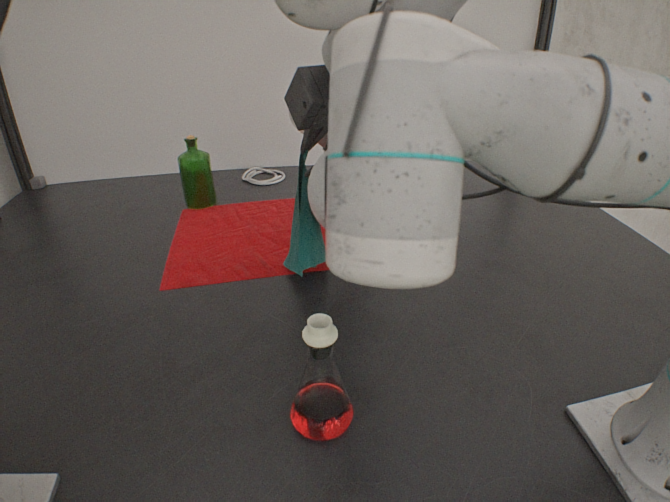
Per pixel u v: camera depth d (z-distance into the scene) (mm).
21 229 940
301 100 448
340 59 241
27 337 596
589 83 210
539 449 445
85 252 840
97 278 752
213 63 1135
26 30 971
